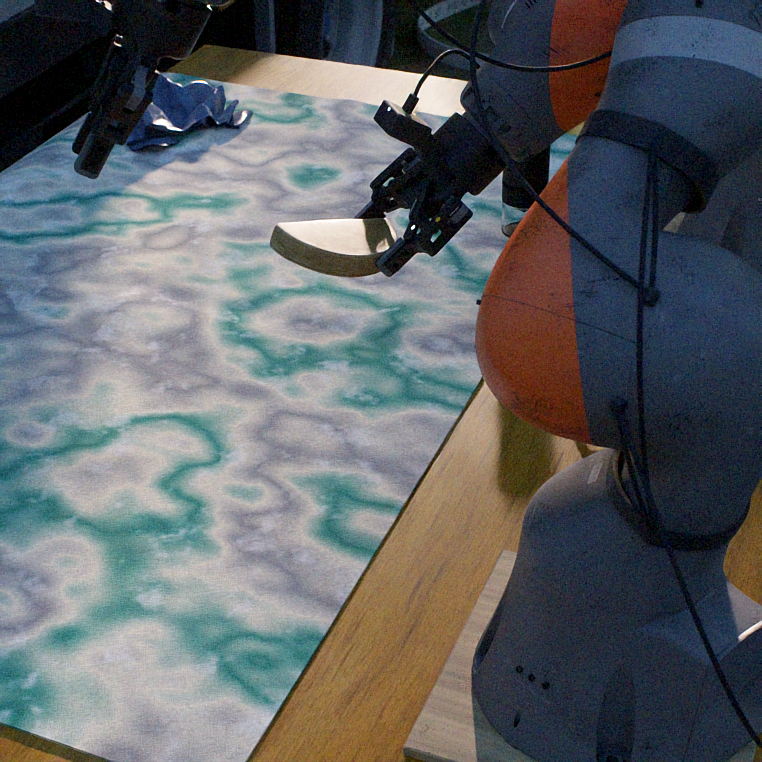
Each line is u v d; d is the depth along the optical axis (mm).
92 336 1777
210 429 1615
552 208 1046
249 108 2431
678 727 1125
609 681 1139
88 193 2145
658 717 1137
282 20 3865
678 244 1023
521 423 1630
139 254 1974
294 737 1225
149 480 1533
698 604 1127
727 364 986
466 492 1520
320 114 2403
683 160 1029
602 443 1052
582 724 1156
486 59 1184
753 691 1153
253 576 1400
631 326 989
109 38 5274
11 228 2040
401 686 1277
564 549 1120
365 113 2408
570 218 1032
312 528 1464
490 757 1190
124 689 1269
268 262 1956
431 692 1255
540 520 1150
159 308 1840
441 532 1463
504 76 1338
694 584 1110
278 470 1549
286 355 1747
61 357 1738
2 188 2153
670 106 1028
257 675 1284
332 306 1844
